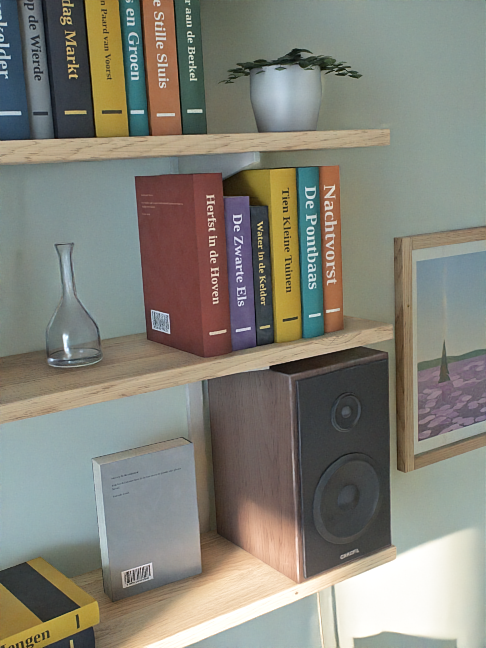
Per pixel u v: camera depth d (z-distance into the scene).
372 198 1.428
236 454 1.217
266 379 1.121
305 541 1.124
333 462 1.131
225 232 1.019
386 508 1.207
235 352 1.044
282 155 1.311
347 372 1.125
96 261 1.160
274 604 1.116
